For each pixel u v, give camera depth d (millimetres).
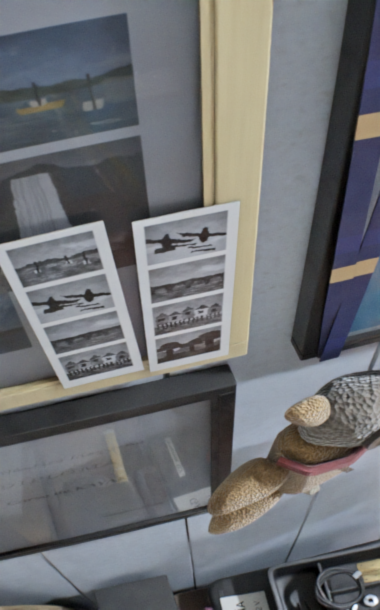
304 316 457
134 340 413
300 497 883
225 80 270
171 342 426
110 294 369
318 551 1241
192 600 1146
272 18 274
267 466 522
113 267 350
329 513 1000
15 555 733
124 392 499
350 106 302
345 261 392
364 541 1279
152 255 350
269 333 492
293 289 452
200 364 463
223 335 435
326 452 514
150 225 330
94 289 361
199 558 1042
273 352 519
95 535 740
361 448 518
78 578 971
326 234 377
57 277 345
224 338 439
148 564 994
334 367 569
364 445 490
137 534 841
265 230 392
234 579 1110
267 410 609
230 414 544
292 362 541
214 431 567
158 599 997
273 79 301
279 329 491
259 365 531
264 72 271
